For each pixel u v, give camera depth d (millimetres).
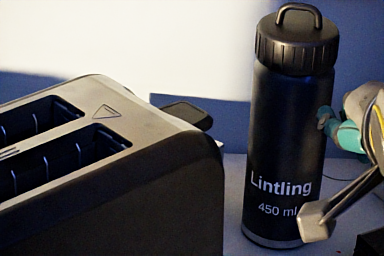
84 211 563
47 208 552
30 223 543
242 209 858
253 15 875
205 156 625
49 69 910
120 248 597
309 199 786
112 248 592
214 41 889
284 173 764
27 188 614
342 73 902
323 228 526
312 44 709
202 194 636
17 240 534
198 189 631
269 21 738
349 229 836
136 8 875
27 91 923
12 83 919
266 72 736
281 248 802
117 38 891
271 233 796
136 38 891
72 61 905
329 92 743
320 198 877
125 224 593
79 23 885
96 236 578
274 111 740
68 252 565
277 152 756
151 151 605
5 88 922
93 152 645
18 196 553
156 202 606
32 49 900
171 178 608
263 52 726
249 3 869
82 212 563
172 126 632
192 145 622
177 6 873
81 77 688
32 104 656
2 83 919
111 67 907
